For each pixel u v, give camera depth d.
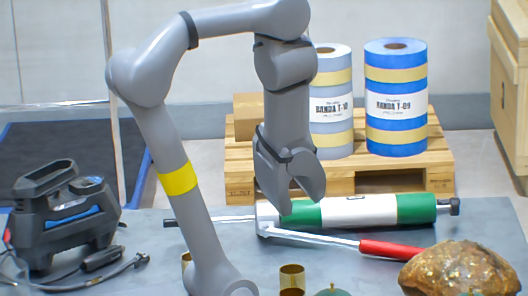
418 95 4.493
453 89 5.138
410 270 2.004
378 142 4.564
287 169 1.867
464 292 1.890
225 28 1.716
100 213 2.207
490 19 4.872
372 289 2.067
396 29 5.049
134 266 2.172
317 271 2.136
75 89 5.162
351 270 2.134
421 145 4.576
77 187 2.194
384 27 5.047
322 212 2.251
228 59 5.106
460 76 5.117
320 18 5.037
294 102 1.815
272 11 1.733
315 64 1.800
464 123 5.185
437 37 5.058
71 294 2.098
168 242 2.268
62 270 2.182
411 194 2.271
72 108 5.193
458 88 5.136
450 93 5.145
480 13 5.018
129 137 4.798
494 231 2.246
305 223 2.253
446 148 4.624
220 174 4.876
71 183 2.215
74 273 2.170
